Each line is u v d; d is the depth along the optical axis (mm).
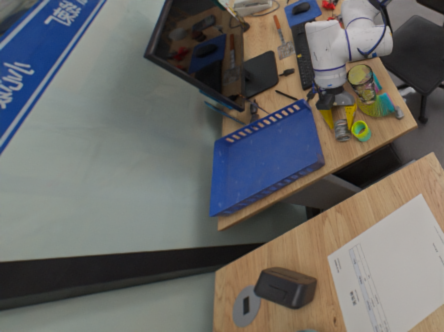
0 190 397
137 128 655
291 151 781
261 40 1186
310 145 780
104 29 698
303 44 1077
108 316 437
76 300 418
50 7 593
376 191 659
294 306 486
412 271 542
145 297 506
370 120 796
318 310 535
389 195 647
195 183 743
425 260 549
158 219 599
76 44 609
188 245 637
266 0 1332
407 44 1323
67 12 625
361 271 560
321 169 728
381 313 511
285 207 1132
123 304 470
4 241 378
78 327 406
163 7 674
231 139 863
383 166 1282
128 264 471
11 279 343
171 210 638
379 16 2241
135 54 756
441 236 570
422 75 1177
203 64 703
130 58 734
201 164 797
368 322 507
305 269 585
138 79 726
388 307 514
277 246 627
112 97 631
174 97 822
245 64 1079
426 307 502
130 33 775
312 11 1242
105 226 499
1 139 423
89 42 641
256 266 610
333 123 817
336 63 656
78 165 504
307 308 541
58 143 490
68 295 404
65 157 491
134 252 489
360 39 658
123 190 558
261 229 918
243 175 764
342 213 643
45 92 509
